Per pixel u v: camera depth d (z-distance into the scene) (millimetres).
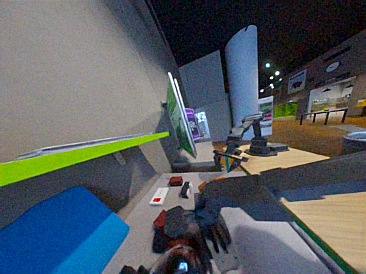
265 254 186
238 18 2027
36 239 164
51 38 258
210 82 3196
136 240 258
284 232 213
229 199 133
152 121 683
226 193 132
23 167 75
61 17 291
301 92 5498
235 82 2861
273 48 3225
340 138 2004
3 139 166
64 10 304
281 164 467
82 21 353
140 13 954
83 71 316
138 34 795
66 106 255
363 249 165
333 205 242
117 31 537
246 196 111
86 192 246
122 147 167
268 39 2780
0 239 142
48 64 240
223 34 2332
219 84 3156
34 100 207
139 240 256
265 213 96
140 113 567
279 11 2050
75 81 288
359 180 76
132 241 257
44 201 188
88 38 360
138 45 748
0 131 165
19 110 187
